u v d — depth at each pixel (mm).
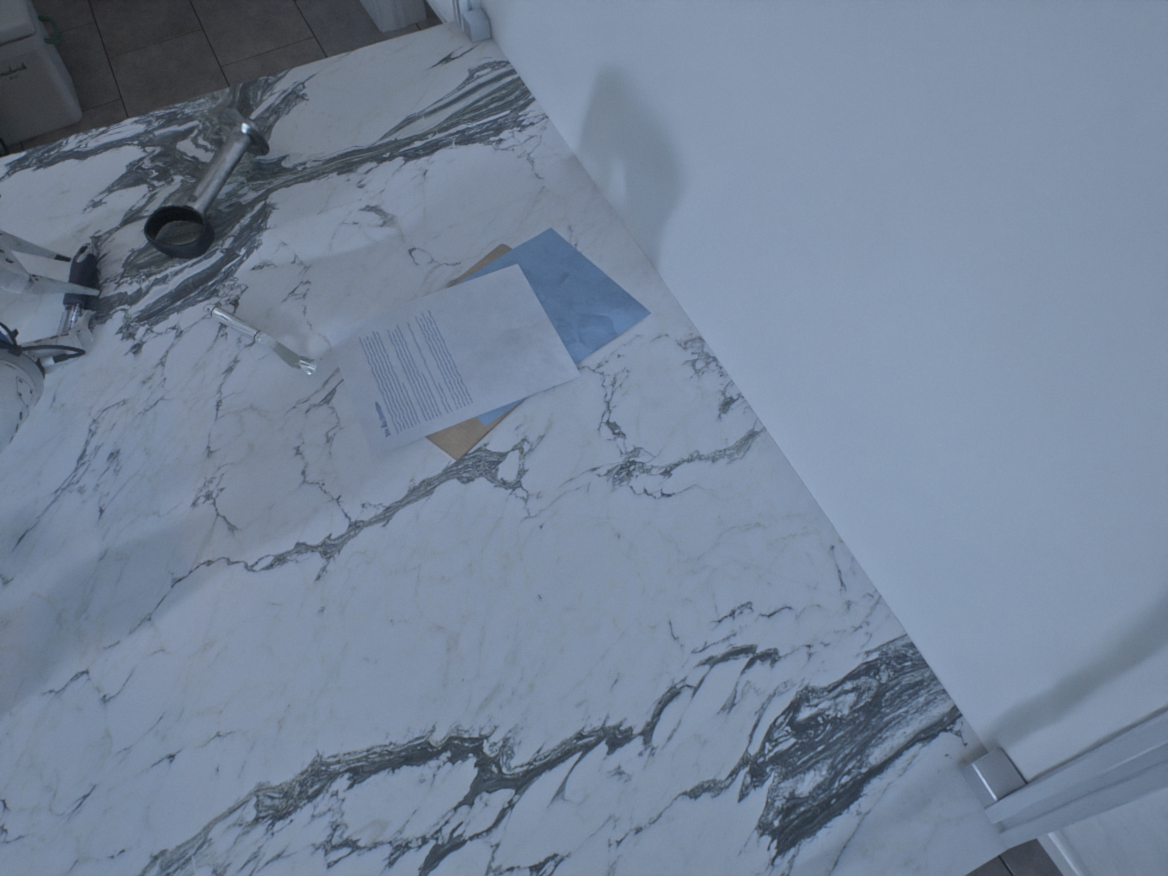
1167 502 553
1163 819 1183
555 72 1312
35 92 2671
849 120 707
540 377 1141
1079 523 637
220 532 1036
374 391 1135
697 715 913
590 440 1095
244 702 928
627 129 1141
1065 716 741
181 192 1350
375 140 1404
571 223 1295
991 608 784
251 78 2909
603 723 910
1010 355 638
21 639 969
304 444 1100
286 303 1224
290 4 3136
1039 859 1614
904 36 612
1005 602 761
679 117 988
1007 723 832
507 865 840
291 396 1139
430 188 1341
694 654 947
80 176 1376
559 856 843
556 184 1340
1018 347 627
